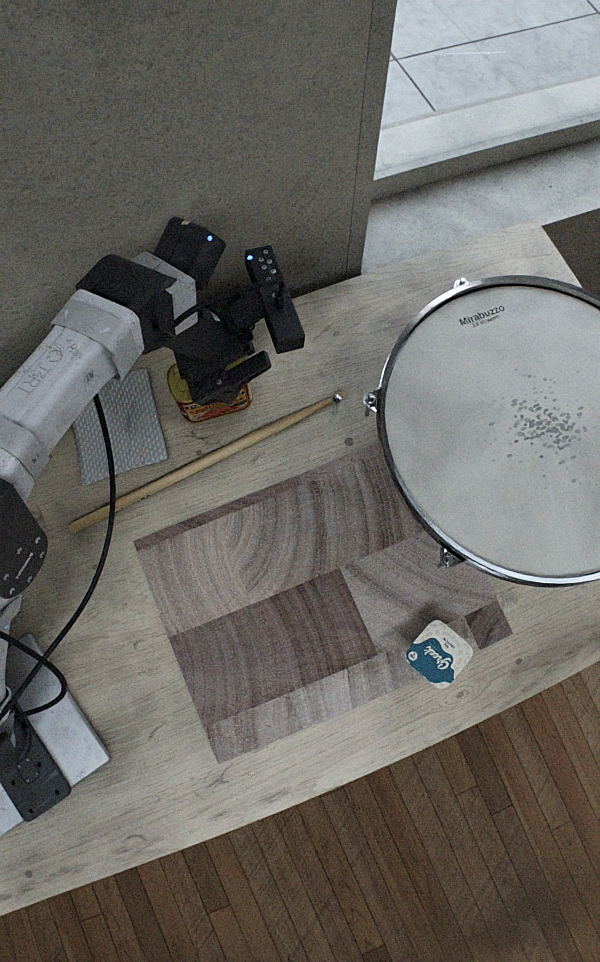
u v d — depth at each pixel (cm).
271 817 135.6
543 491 65.5
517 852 132.5
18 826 69.1
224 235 81.4
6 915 128.2
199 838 69.1
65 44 48.1
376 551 78.9
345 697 73.8
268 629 76.2
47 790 68.2
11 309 76.7
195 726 73.0
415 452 66.8
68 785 68.8
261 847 133.5
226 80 58.4
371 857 132.8
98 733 72.6
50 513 80.6
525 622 76.4
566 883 130.1
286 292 64.8
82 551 79.2
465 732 141.0
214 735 72.5
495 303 72.2
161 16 49.3
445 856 132.6
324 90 64.3
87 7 46.0
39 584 77.9
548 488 65.6
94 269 52.5
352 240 94.1
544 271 91.4
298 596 77.4
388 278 90.8
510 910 128.6
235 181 72.7
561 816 134.7
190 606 77.0
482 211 108.5
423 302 89.6
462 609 76.8
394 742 72.3
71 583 78.0
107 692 74.1
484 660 75.1
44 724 71.4
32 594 77.5
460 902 129.4
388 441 67.3
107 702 73.7
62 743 70.8
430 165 105.3
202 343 65.2
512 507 65.0
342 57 60.8
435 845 133.4
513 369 69.7
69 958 125.7
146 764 71.6
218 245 60.6
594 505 65.0
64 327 49.4
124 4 47.0
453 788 137.2
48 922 127.9
